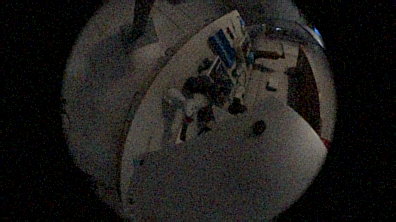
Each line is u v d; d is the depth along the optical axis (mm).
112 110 595
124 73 622
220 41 268
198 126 315
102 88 448
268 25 739
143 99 160
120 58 523
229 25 283
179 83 214
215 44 240
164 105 202
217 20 225
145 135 179
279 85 436
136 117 156
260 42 736
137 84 775
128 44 516
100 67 356
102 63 361
